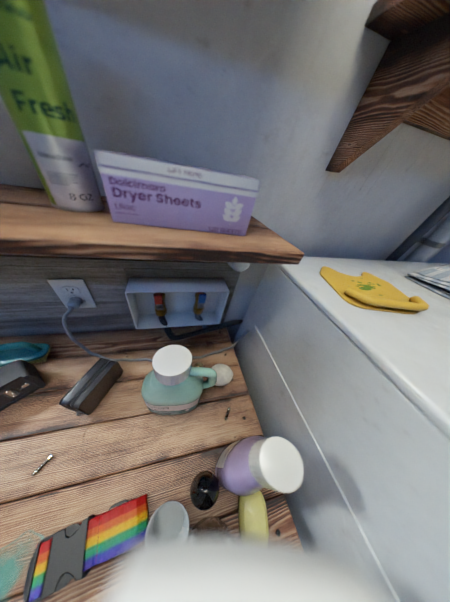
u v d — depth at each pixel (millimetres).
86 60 216
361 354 228
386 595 209
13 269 377
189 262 456
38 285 417
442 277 390
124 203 205
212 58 234
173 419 417
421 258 584
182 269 468
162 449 371
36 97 157
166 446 376
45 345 482
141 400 438
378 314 278
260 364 495
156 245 185
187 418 423
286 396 384
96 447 358
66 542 255
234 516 315
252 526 296
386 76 259
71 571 238
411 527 185
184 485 335
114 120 257
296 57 248
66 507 295
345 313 266
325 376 283
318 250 531
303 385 332
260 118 287
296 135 313
